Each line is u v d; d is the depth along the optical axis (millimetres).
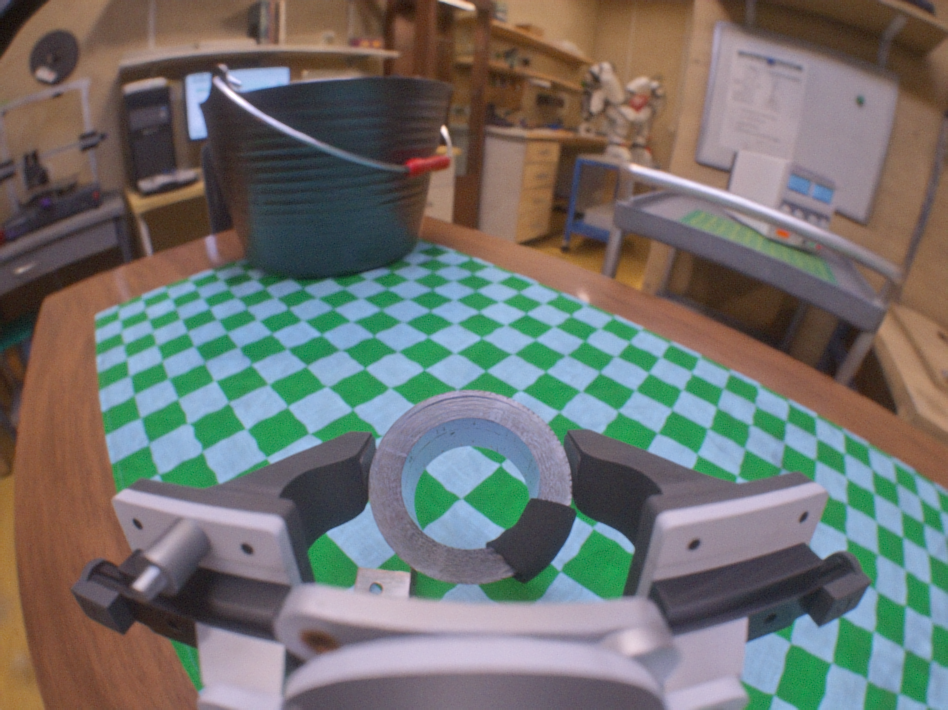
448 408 134
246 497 66
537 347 356
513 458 146
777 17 589
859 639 116
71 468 184
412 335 359
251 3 1228
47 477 171
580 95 3660
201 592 53
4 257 597
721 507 60
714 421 282
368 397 284
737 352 378
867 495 205
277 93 291
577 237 3211
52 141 869
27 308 1022
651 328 406
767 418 286
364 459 118
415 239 517
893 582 138
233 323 356
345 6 1575
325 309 389
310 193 369
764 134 768
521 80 2844
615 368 336
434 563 105
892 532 171
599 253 2911
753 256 446
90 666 92
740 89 755
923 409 292
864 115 553
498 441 143
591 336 380
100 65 880
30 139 780
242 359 309
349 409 272
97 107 966
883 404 477
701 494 66
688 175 972
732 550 59
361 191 391
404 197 439
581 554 189
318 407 271
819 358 885
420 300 417
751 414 290
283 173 349
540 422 131
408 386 298
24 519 138
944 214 484
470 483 227
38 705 281
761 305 967
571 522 109
